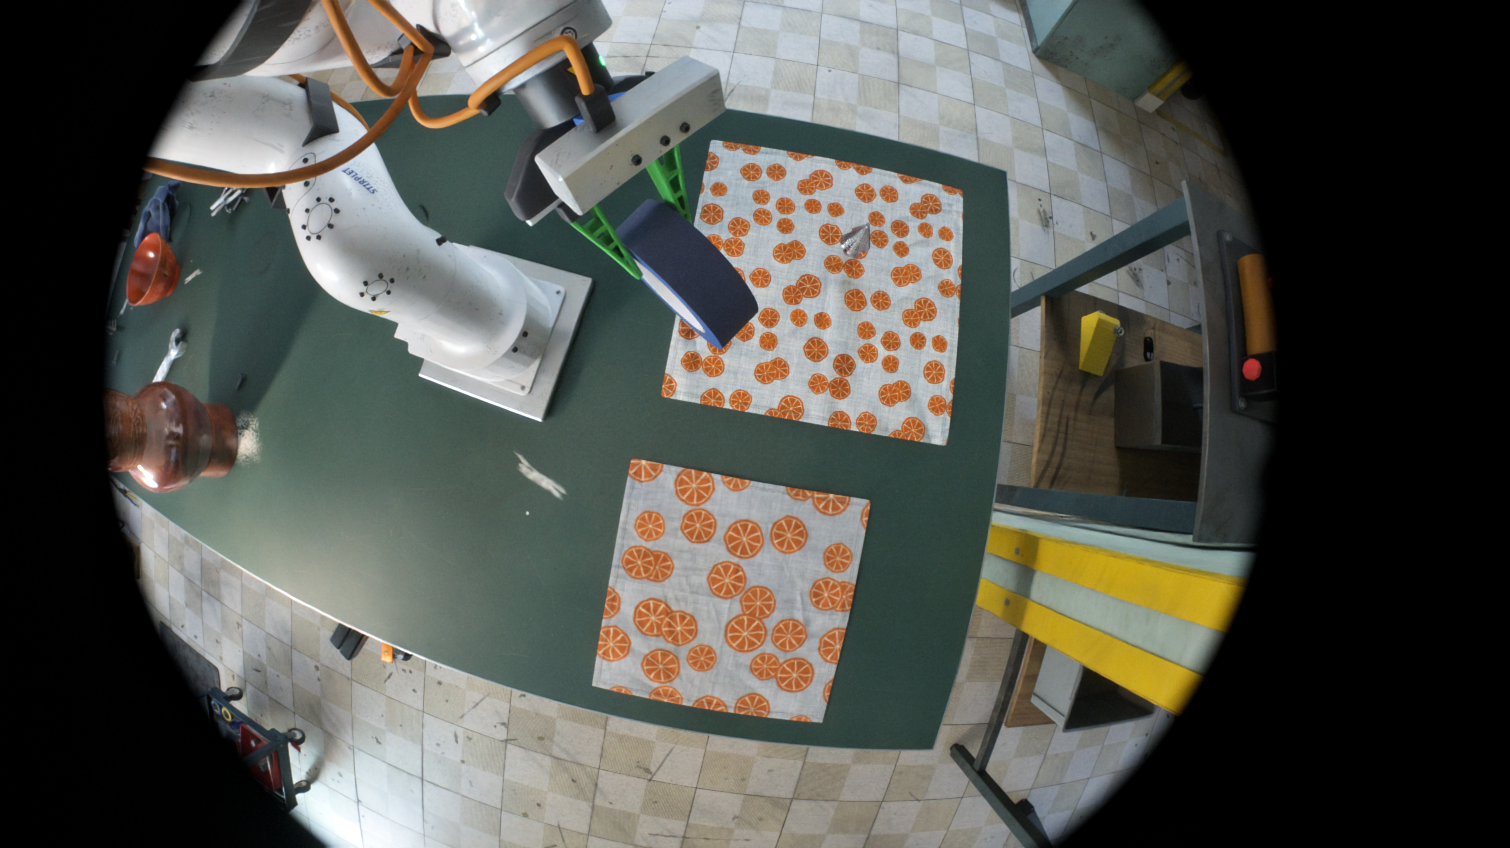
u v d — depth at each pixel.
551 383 0.500
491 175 0.552
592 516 0.492
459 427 0.510
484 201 0.548
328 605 0.486
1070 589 0.416
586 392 0.510
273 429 0.520
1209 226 0.511
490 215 0.544
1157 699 0.247
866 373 0.501
